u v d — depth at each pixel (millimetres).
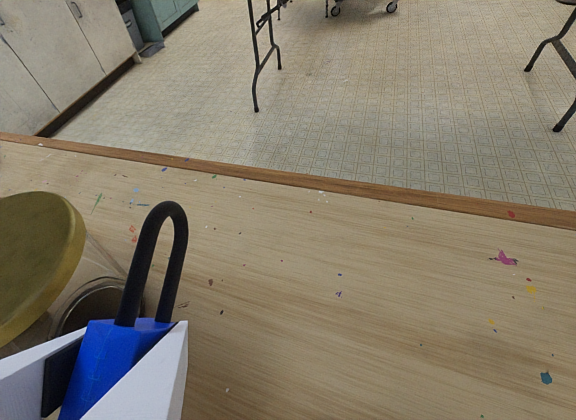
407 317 188
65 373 83
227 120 1881
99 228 289
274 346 191
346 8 2808
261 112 1874
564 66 1649
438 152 1386
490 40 1969
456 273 201
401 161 1389
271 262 231
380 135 1535
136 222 285
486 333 175
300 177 286
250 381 180
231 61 2464
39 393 76
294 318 200
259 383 178
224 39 2825
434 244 218
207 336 202
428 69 1868
